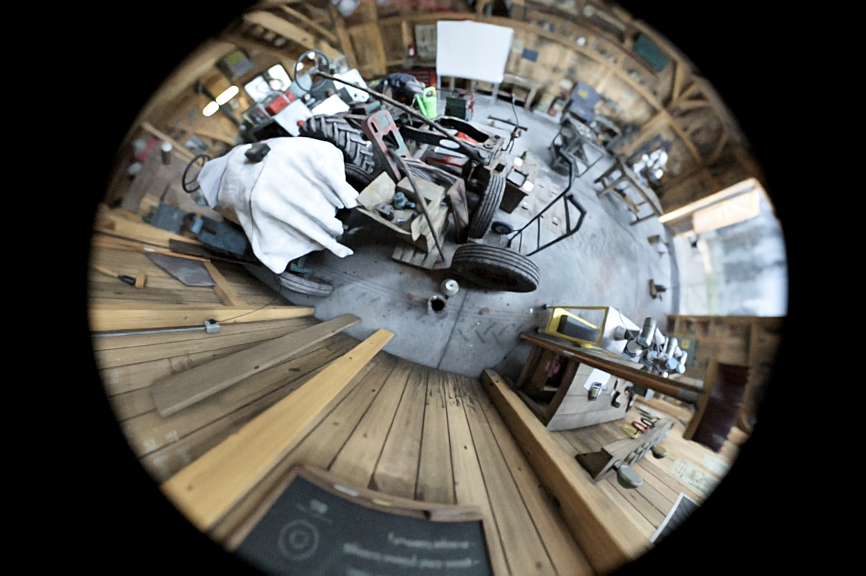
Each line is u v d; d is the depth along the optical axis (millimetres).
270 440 151
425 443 468
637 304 1517
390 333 1434
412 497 188
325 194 668
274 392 363
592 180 1785
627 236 1663
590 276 1558
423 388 996
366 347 1006
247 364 330
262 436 144
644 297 1532
